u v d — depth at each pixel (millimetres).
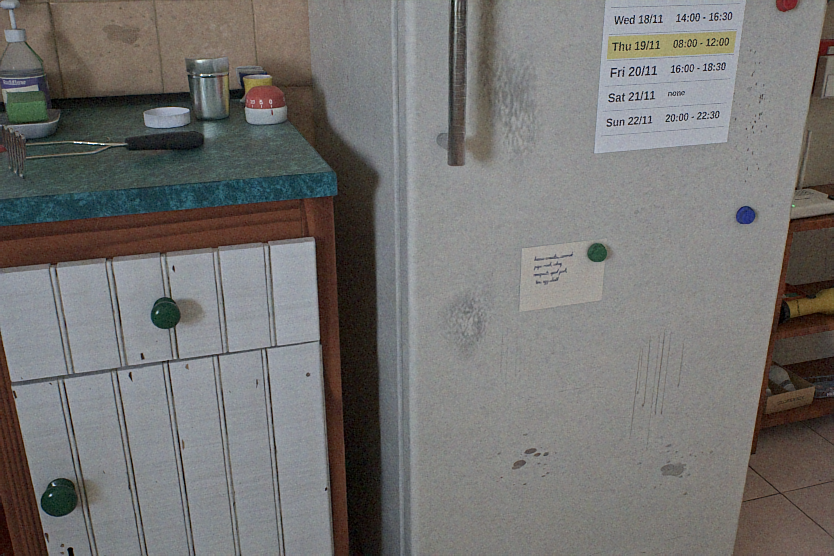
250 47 1572
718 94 1148
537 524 1332
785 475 1977
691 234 1220
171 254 1082
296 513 1276
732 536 1486
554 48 1051
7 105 1245
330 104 1462
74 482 1145
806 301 1987
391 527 1397
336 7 1328
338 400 1251
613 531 1390
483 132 1062
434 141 1046
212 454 1195
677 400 1329
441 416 1200
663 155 1157
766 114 1185
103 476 1155
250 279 1118
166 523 1212
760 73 1158
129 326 1090
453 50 952
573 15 1043
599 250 1161
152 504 1194
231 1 1533
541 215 1132
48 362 1074
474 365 1186
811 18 1151
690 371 1315
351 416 1625
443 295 1129
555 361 1227
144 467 1169
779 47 1152
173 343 1118
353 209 1385
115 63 1510
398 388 1240
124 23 1491
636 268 1212
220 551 1258
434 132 1042
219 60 1364
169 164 1123
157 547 1222
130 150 1153
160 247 1087
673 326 1272
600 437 1307
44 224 1033
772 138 1203
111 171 1090
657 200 1181
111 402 1120
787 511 1853
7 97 1295
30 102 1255
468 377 1190
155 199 1026
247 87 1418
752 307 1307
